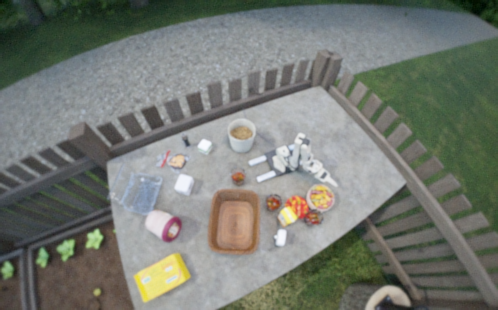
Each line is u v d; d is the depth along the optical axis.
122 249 0.700
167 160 0.948
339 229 0.804
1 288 0.815
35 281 0.931
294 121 1.147
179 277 0.626
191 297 0.627
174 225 0.718
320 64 1.212
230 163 0.971
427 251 0.984
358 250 1.626
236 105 1.189
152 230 0.690
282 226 0.808
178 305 0.605
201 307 0.610
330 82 1.317
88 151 0.817
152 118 0.993
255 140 1.056
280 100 1.242
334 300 1.380
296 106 1.219
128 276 0.643
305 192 0.901
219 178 0.922
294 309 1.344
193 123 1.129
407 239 1.128
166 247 0.728
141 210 0.806
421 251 1.030
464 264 0.719
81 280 1.019
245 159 0.988
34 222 1.058
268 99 1.293
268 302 1.348
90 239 1.159
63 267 1.041
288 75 1.253
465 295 0.742
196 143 1.027
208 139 1.046
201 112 1.136
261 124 1.121
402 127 0.960
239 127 1.004
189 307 0.605
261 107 1.197
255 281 0.678
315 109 1.214
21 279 0.889
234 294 0.646
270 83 1.235
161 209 0.818
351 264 1.503
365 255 1.560
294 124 1.134
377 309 0.992
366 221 1.449
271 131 1.096
